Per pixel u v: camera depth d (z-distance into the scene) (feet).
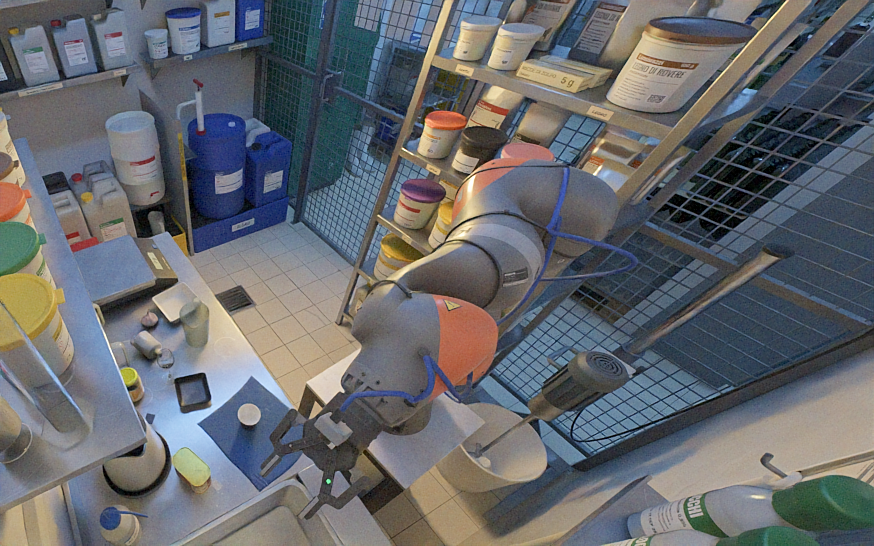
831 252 4.973
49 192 7.801
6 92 6.748
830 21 2.672
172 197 9.101
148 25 7.608
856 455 1.753
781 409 3.071
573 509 4.091
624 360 4.345
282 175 9.132
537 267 1.776
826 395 2.775
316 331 7.724
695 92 2.850
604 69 3.267
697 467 3.008
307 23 7.499
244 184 8.978
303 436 1.743
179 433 3.423
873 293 4.814
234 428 3.421
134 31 7.571
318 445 1.700
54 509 2.551
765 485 1.804
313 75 7.553
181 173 7.733
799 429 2.518
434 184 5.259
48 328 1.657
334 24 6.674
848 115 6.191
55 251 2.552
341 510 2.939
